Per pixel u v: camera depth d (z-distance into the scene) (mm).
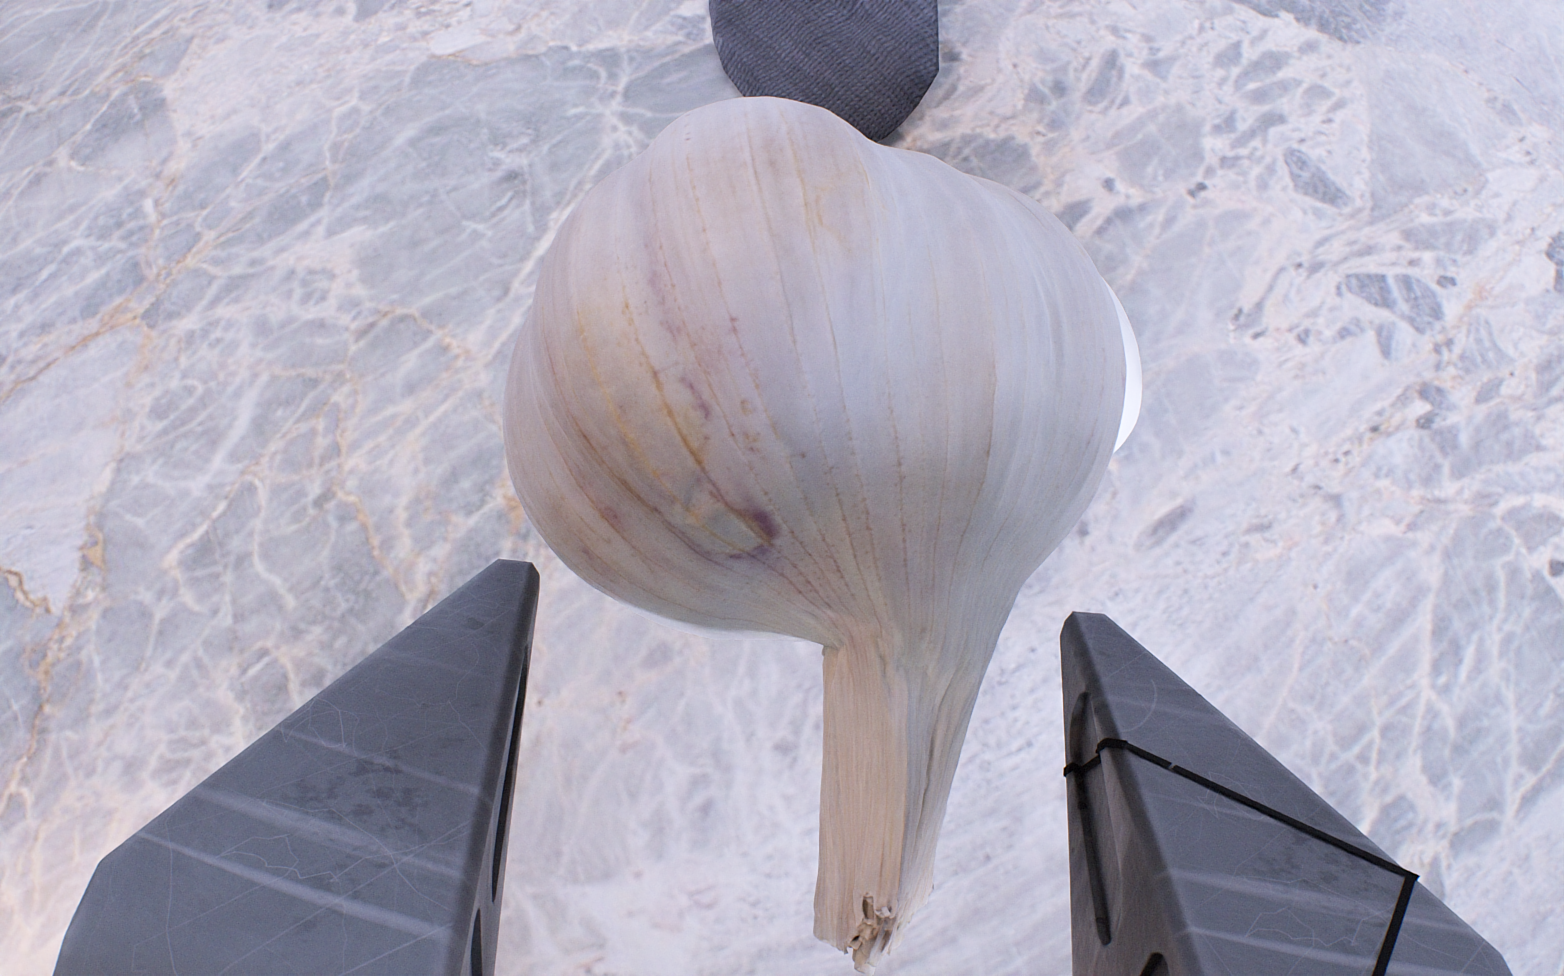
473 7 428
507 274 395
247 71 420
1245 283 395
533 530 369
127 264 397
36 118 416
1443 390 385
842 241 120
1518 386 385
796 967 332
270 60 422
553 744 350
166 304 392
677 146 125
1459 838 341
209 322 390
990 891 338
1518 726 351
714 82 418
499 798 122
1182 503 373
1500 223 404
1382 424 381
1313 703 354
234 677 355
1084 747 143
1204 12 429
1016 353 130
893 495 128
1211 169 409
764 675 356
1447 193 407
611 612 362
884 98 405
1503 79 423
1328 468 376
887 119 406
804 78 408
